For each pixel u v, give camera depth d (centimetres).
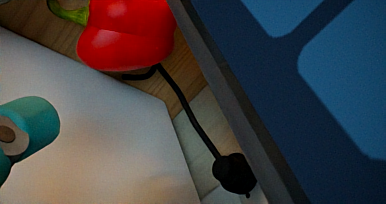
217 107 41.3
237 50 10.8
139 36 27.7
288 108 8.8
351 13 8.4
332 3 8.9
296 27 9.5
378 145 7.0
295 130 8.5
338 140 7.6
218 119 40.5
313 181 7.7
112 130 30.9
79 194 23.5
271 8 10.4
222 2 12.1
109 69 28.4
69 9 31.3
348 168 7.3
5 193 19.8
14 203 19.8
